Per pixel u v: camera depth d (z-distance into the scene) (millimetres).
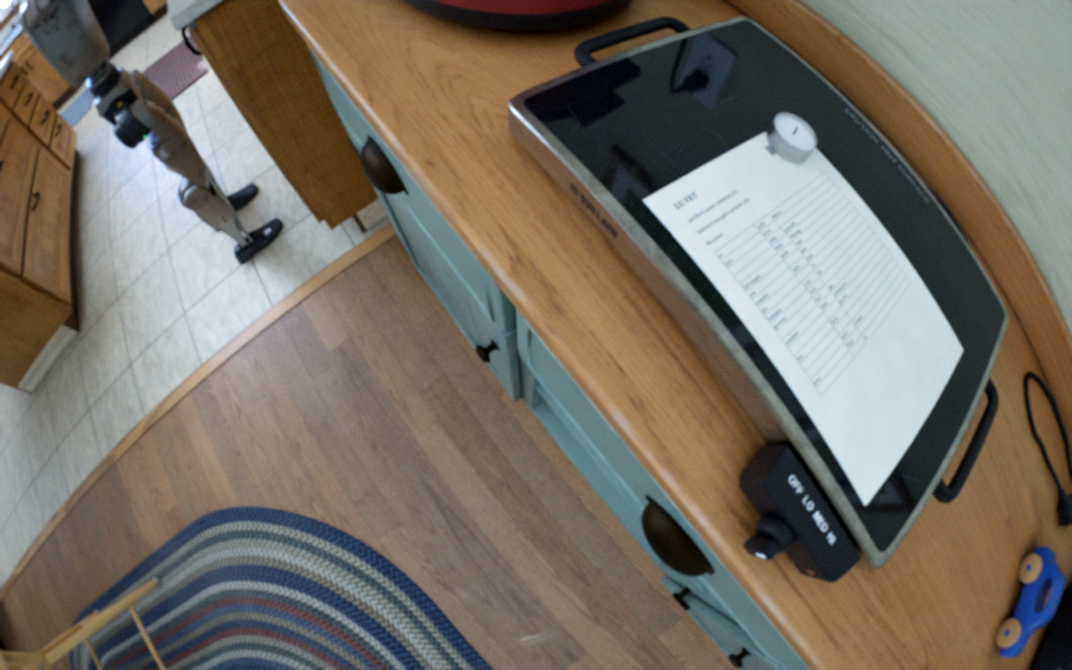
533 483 1083
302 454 1083
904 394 221
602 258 293
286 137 836
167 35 1859
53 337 1051
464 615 958
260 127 764
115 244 1301
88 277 1248
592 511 1061
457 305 834
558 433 972
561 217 303
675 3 410
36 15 246
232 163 1420
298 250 1290
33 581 746
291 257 1281
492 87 347
